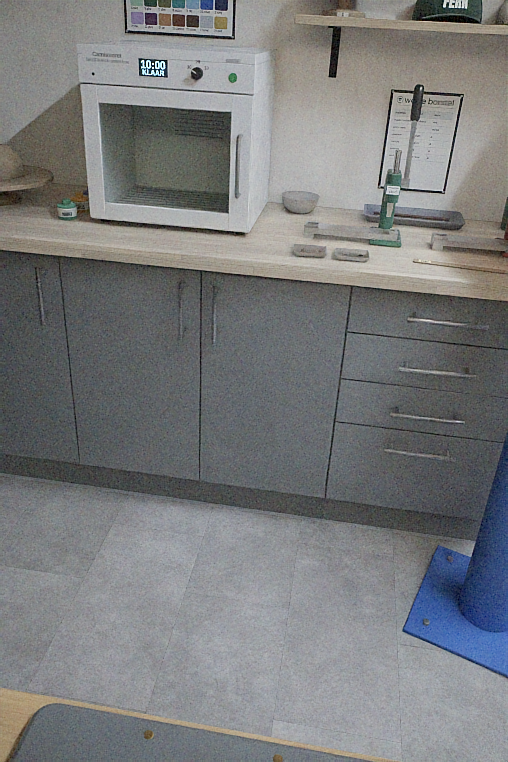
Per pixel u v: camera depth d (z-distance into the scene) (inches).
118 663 64.66
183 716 60.11
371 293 65.83
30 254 69.84
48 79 83.30
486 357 67.17
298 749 21.31
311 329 68.80
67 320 73.05
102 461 82.13
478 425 71.12
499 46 73.72
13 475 89.09
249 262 64.67
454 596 73.74
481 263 67.26
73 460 82.82
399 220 78.23
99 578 74.19
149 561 76.86
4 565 75.24
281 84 79.20
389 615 71.54
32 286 71.68
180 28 77.81
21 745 20.99
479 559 67.36
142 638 67.37
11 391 79.11
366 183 83.18
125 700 61.23
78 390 77.44
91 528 81.28
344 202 84.76
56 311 72.72
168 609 70.80
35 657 64.81
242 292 68.03
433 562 78.27
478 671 65.86
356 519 83.34
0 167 75.22
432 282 62.68
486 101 76.56
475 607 69.35
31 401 79.35
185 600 72.00
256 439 76.73
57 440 81.66
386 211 73.62
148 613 70.20
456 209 82.95
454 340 66.83
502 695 63.62
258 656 66.14
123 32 79.25
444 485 75.60
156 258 66.05
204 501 85.97
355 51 76.24
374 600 73.30
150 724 21.80
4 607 70.00
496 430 71.06
